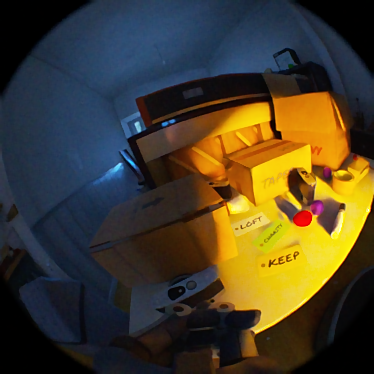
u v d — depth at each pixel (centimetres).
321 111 27.6
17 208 29.2
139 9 42.0
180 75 312.3
